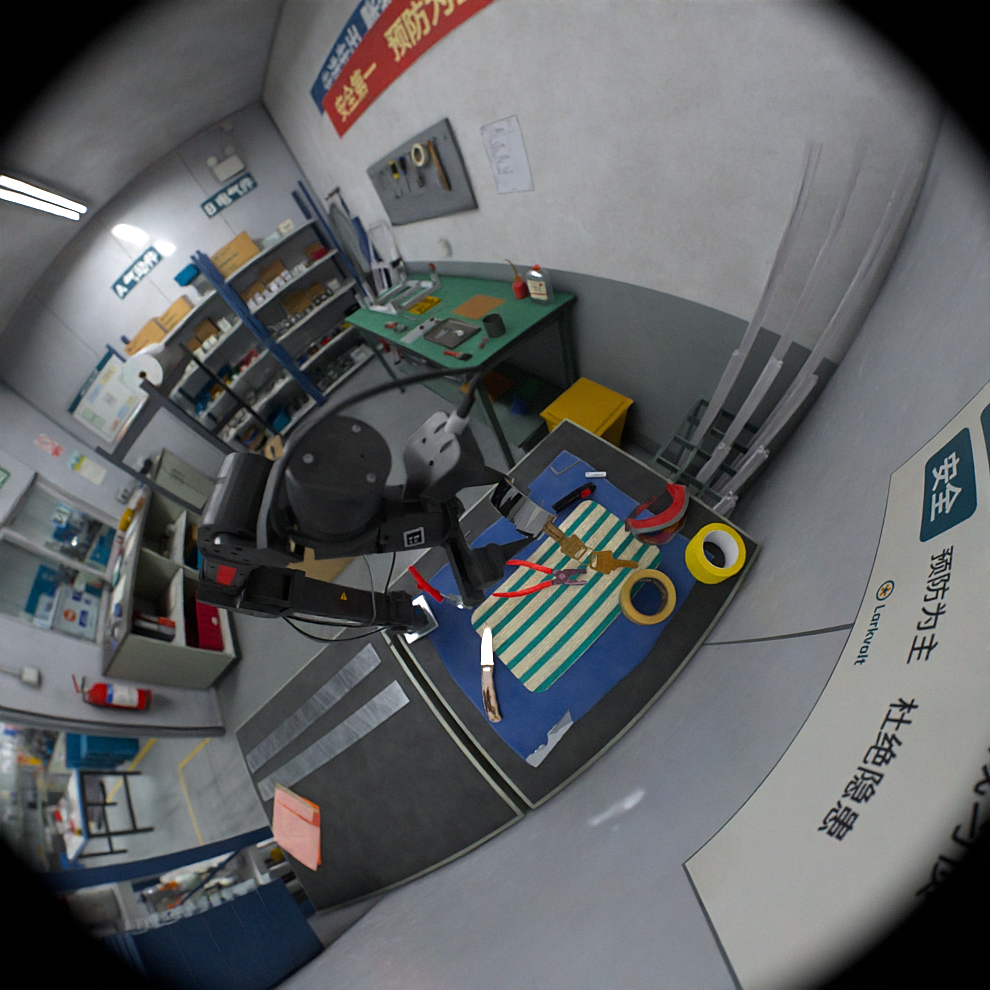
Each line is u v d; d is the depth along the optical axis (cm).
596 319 118.7
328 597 40.8
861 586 14.5
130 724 77.9
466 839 36.0
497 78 48.9
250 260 171.4
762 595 35.1
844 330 43.0
